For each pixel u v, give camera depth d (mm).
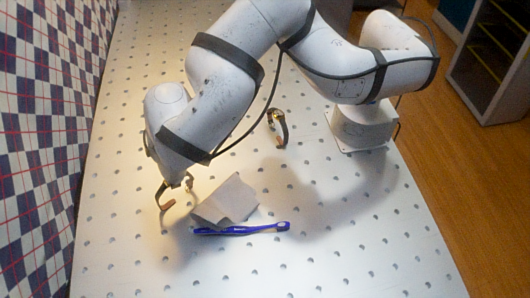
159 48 949
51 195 502
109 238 571
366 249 583
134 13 1087
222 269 551
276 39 433
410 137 1773
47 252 455
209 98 395
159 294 516
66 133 596
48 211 476
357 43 2346
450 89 2085
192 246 574
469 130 1842
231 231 580
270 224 593
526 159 1718
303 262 565
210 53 410
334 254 589
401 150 1708
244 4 404
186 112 404
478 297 1206
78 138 652
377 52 427
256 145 727
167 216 608
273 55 943
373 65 421
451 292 530
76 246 555
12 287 352
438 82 2123
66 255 517
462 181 1594
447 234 1398
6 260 351
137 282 525
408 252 580
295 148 727
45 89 514
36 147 478
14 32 411
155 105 431
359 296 528
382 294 530
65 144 589
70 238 545
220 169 682
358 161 712
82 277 520
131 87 834
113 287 516
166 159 423
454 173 1625
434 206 1493
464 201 1515
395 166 717
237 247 578
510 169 1661
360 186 671
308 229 606
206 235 589
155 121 428
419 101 1976
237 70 400
